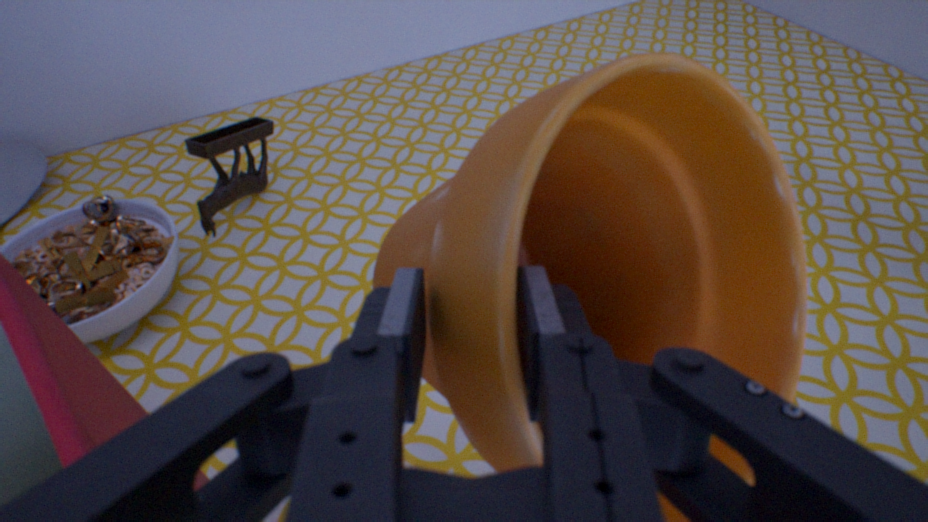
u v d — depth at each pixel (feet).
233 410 0.281
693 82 0.552
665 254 0.752
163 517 0.251
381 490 0.209
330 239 1.902
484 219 0.426
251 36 2.371
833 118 2.319
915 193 1.971
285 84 2.575
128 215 1.763
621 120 0.629
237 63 2.415
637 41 2.874
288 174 2.169
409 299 0.404
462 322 0.436
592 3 3.092
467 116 2.422
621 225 0.779
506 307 0.394
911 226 1.855
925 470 1.291
